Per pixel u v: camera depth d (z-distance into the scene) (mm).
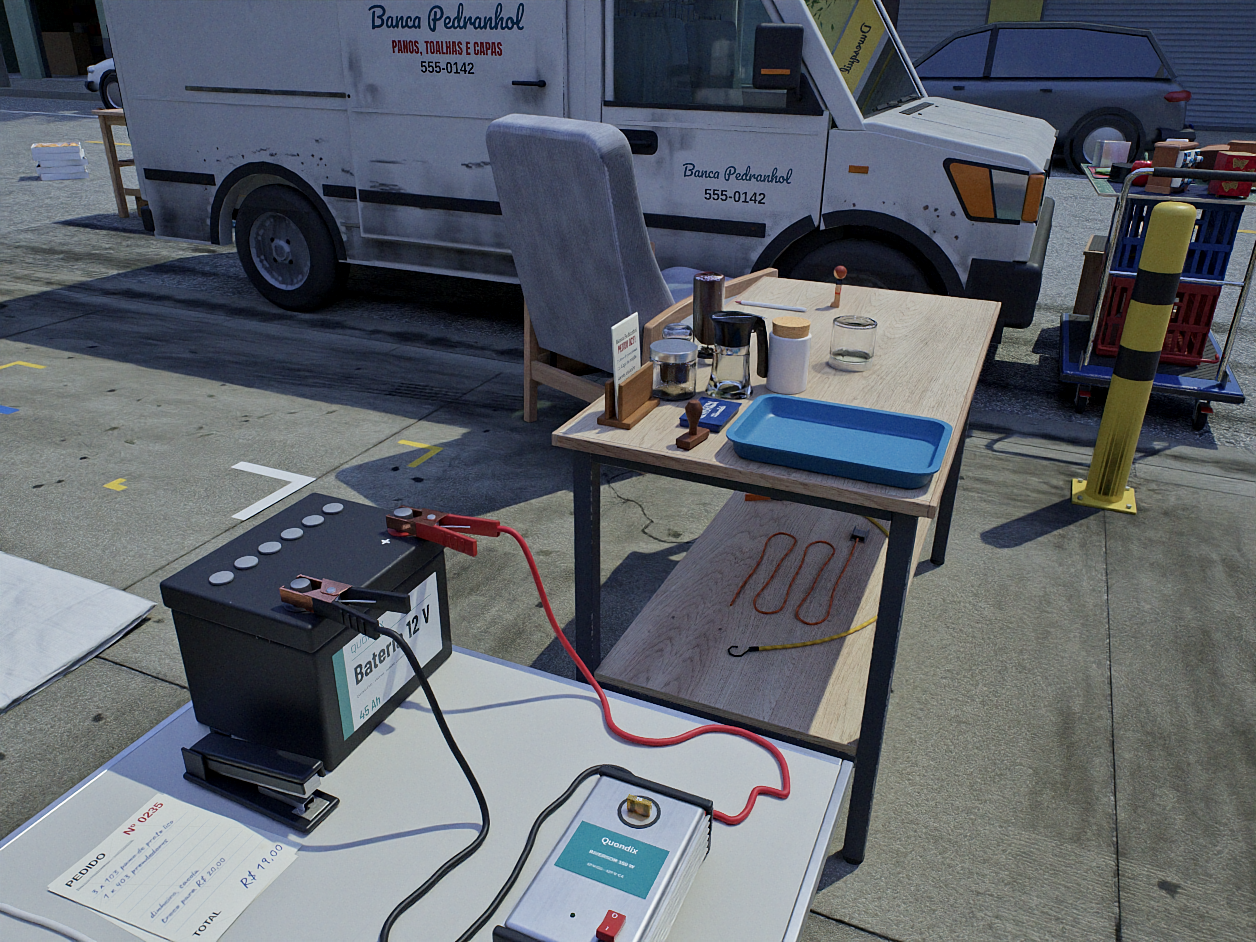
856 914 1539
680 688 1669
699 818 704
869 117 3454
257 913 686
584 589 1641
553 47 3591
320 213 4467
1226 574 2533
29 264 5620
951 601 2395
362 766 824
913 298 2314
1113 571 2540
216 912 684
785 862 734
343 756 826
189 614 811
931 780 1819
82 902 691
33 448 3187
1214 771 1851
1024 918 1536
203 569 825
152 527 2696
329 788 799
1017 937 1504
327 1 3956
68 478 2980
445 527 879
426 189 4060
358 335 4405
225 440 3269
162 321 4573
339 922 680
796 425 1543
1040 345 4395
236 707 834
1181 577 2516
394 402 3621
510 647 2193
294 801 765
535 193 2864
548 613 888
